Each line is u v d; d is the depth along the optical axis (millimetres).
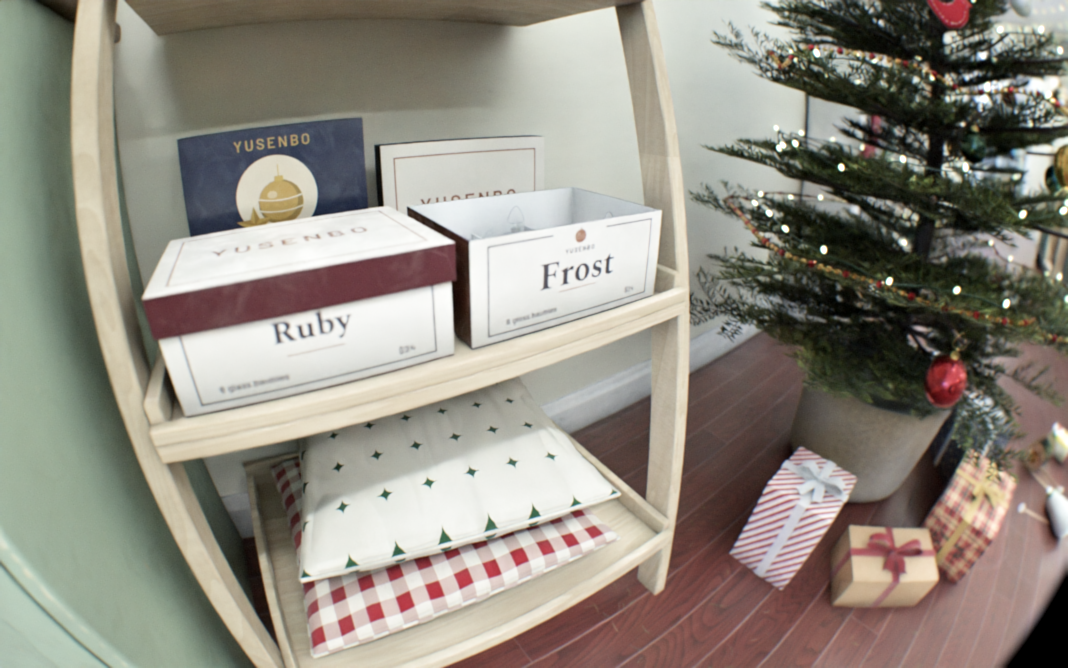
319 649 337
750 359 1183
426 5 491
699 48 873
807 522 455
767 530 520
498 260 383
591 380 973
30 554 116
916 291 565
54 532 149
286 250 348
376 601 386
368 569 384
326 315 325
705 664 396
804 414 736
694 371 1166
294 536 480
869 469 550
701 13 852
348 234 388
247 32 500
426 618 392
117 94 441
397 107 622
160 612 230
